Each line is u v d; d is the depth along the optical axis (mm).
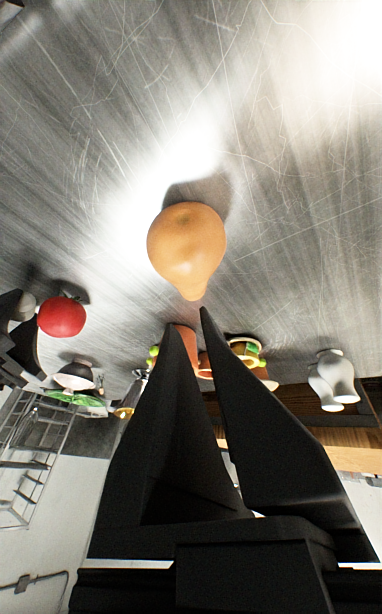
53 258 238
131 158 147
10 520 2139
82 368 490
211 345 80
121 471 63
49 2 98
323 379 346
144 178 156
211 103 119
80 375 473
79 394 720
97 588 51
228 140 132
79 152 148
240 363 67
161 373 85
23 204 187
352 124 119
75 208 184
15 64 116
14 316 290
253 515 106
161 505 58
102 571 53
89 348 449
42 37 107
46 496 2423
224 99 117
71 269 250
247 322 295
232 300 259
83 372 484
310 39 98
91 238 208
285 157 135
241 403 57
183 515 64
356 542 59
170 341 101
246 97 116
